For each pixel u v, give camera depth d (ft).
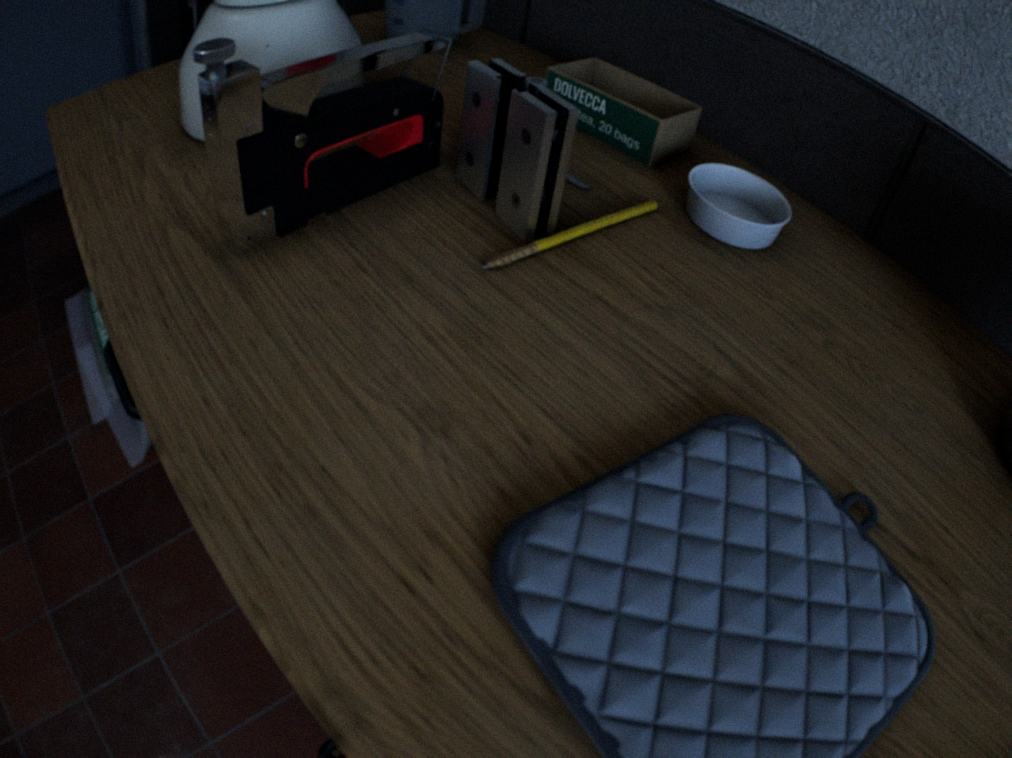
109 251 1.236
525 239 1.426
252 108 1.079
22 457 3.653
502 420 1.080
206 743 2.731
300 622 0.782
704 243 1.551
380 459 0.989
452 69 2.138
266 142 1.150
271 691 3.051
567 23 2.247
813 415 1.192
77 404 4.092
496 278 1.334
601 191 1.647
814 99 1.679
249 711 2.934
